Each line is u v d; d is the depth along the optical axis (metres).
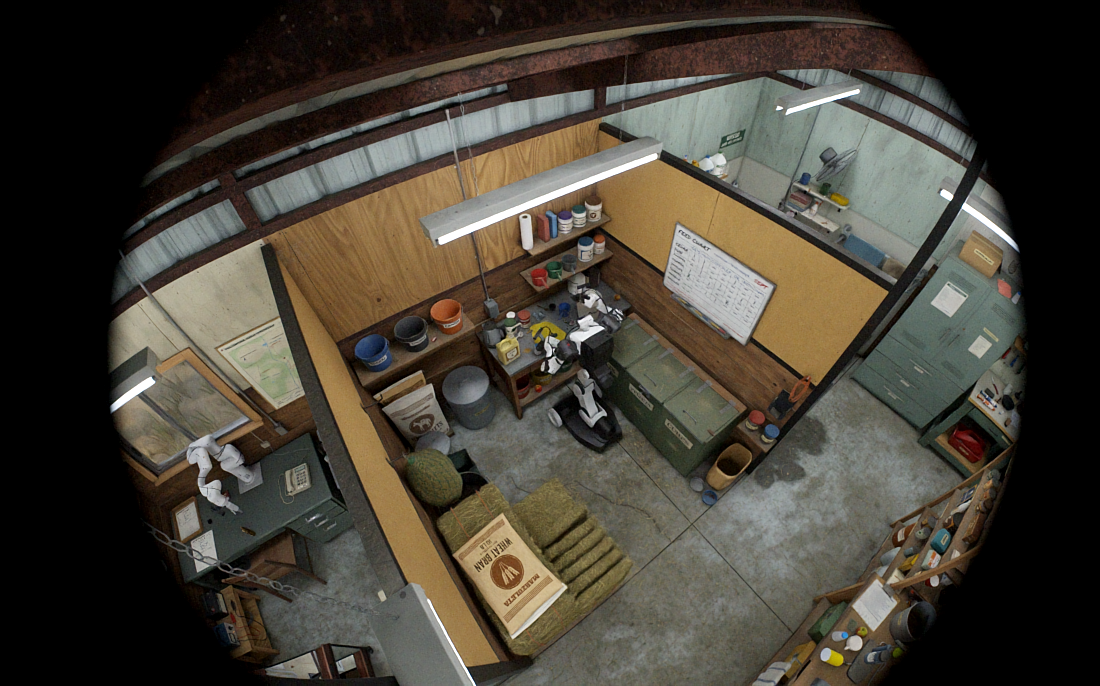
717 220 2.646
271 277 1.968
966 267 2.891
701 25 1.528
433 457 2.454
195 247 1.958
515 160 2.870
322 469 3.024
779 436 3.136
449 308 3.319
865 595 2.269
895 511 3.423
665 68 1.500
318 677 2.151
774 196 4.593
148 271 1.837
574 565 2.523
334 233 2.396
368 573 3.194
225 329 2.297
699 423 3.195
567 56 1.360
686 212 2.833
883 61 0.905
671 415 3.314
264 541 2.722
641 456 3.866
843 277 2.106
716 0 0.210
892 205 3.558
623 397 3.903
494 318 3.660
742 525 3.431
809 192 4.047
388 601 0.716
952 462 3.576
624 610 3.033
